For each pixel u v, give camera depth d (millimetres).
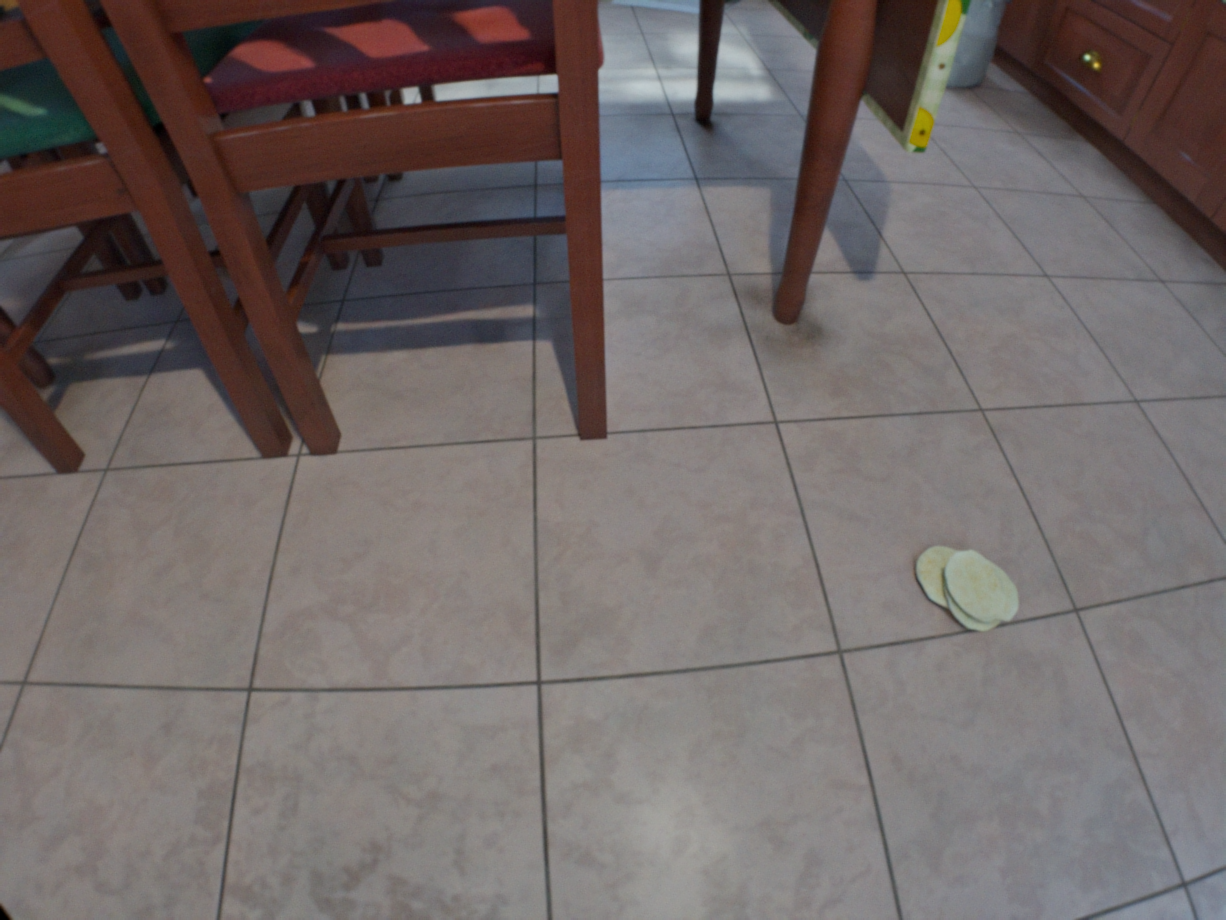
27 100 535
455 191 1243
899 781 590
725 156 1337
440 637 687
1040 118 1615
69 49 417
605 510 789
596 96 527
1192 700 617
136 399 902
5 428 866
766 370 936
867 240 1152
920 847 548
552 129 560
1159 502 793
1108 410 901
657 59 1712
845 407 894
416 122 540
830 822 569
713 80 1367
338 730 619
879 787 587
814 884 533
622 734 626
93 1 876
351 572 732
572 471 824
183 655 657
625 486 811
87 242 852
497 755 611
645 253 1108
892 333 992
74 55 422
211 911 498
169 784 568
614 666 670
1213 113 1101
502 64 532
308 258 789
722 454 842
